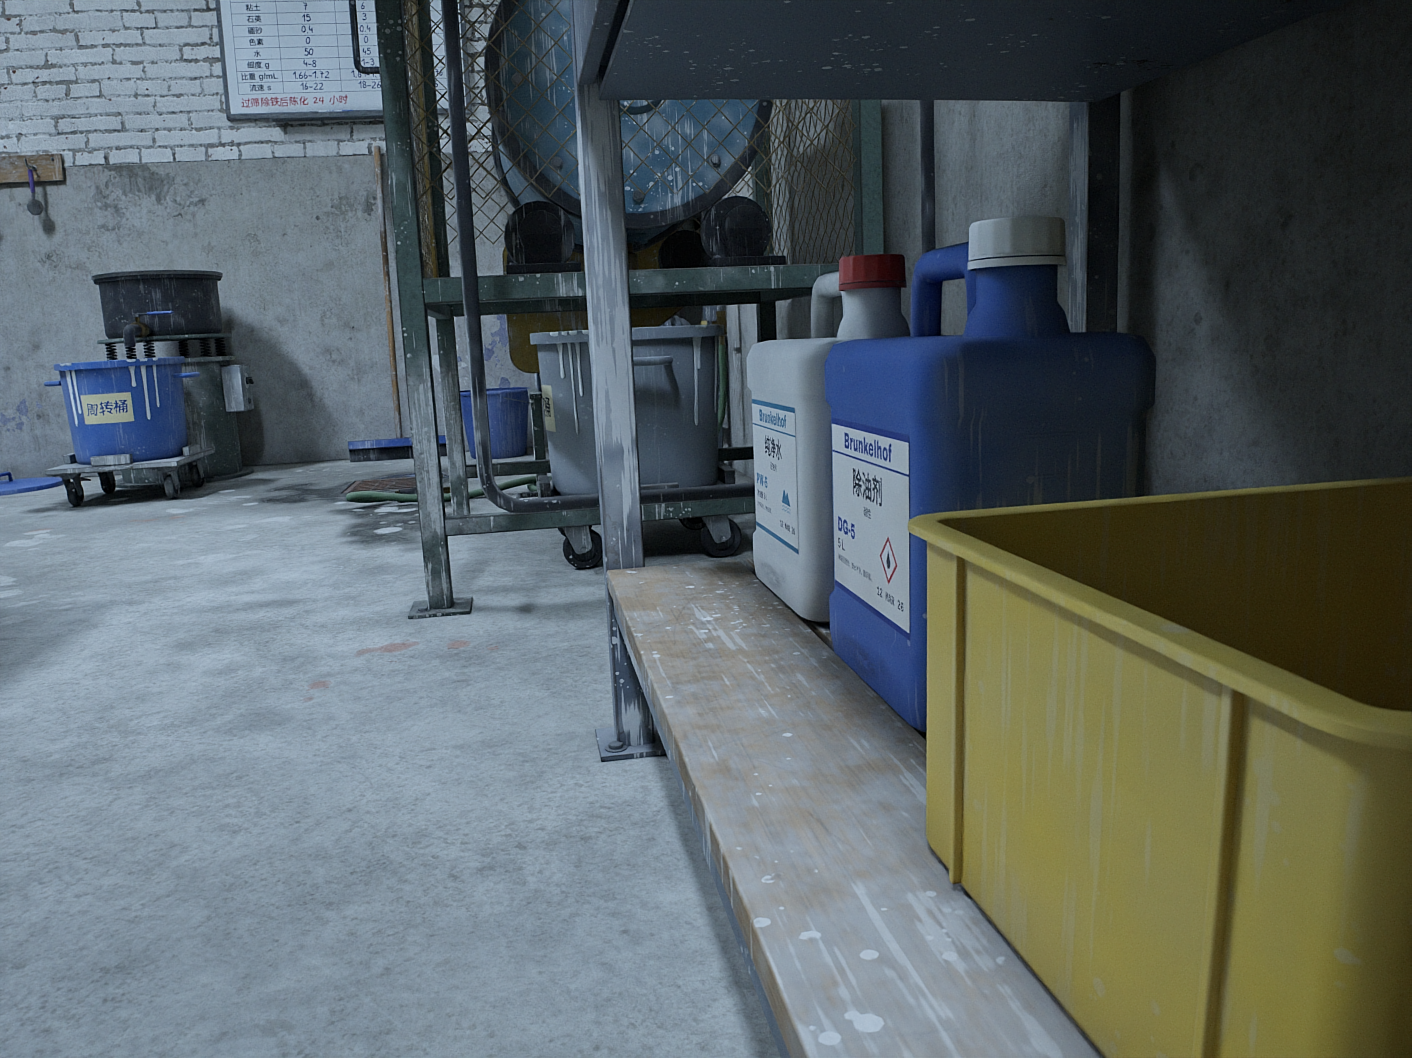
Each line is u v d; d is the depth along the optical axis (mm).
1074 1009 324
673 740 599
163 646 1534
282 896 806
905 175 1703
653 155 1692
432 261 2238
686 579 972
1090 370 530
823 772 533
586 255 977
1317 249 834
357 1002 668
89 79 3707
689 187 1717
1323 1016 214
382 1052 618
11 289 3787
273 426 4055
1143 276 1079
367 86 3871
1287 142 855
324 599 1788
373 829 916
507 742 1108
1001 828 370
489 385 4179
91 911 788
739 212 1676
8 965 716
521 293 1600
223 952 729
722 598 896
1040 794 338
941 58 844
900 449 560
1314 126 823
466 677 1333
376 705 1241
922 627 556
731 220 1676
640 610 869
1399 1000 206
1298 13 732
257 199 3891
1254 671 225
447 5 1305
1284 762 222
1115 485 549
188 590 1903
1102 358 531
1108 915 300
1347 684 480
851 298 777
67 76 3691
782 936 388
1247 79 895
